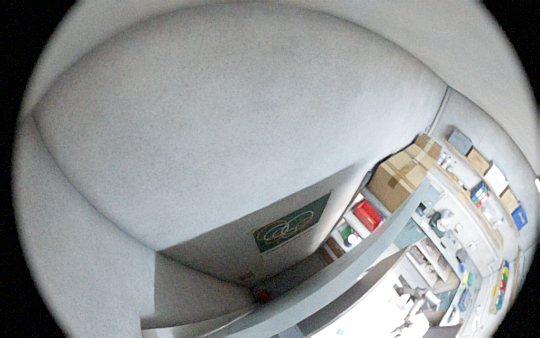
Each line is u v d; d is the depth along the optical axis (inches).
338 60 10.62
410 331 26.95
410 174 29.54
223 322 16.70
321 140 16.82
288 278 75.59
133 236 11.31
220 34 6.01
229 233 20.19
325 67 10.64
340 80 12.26
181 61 6.02
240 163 13.24
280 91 10.51
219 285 31.00
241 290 49.37
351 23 8.25
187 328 8.87
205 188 12.96
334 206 37.02
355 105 15.68
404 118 26.71
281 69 9.30
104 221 7.78
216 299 24.11
